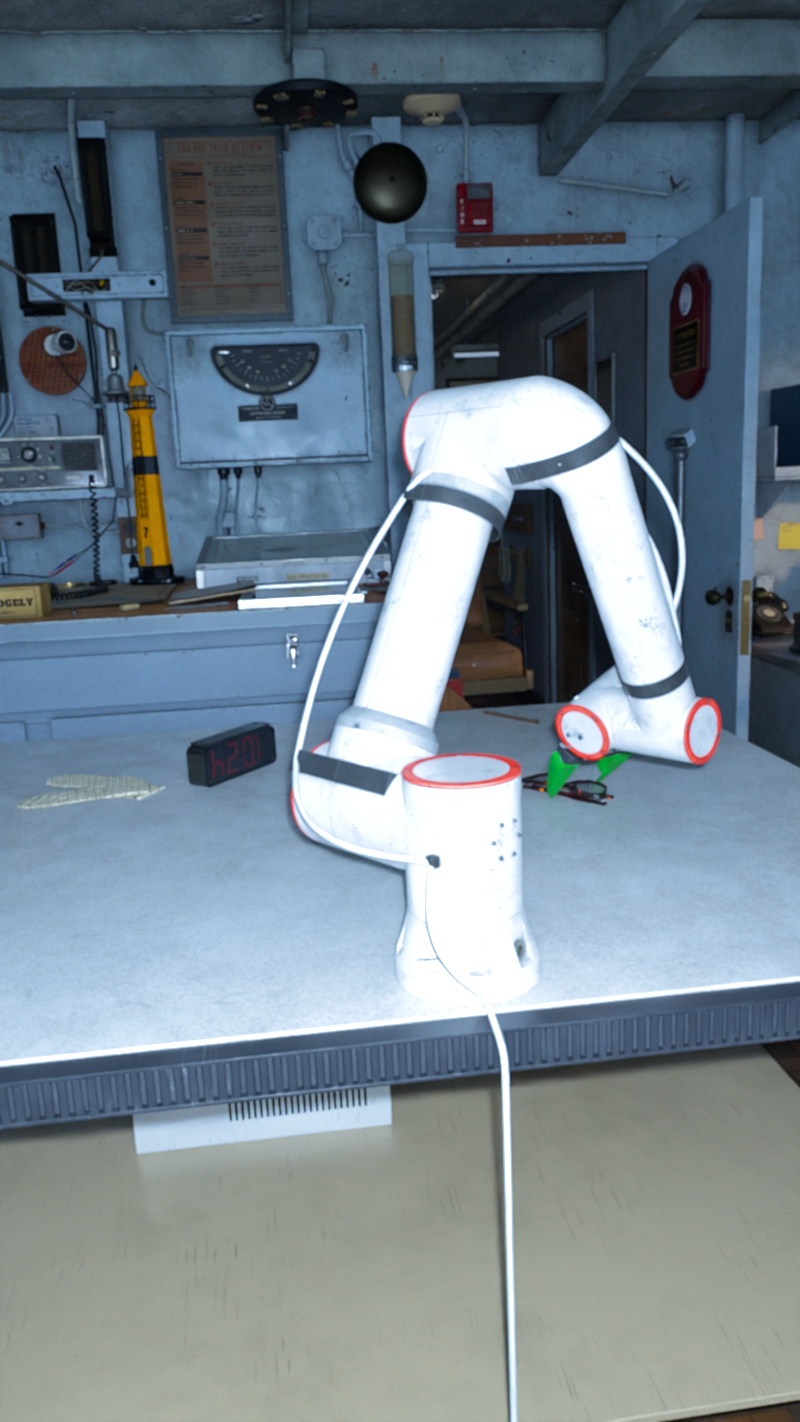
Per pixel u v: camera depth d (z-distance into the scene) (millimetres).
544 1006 975
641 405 3801
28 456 3006
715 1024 968
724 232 2795
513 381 1084
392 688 1087
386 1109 1705
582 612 4893
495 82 2607
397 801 1008
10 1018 995
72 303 3241
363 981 1036
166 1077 908
